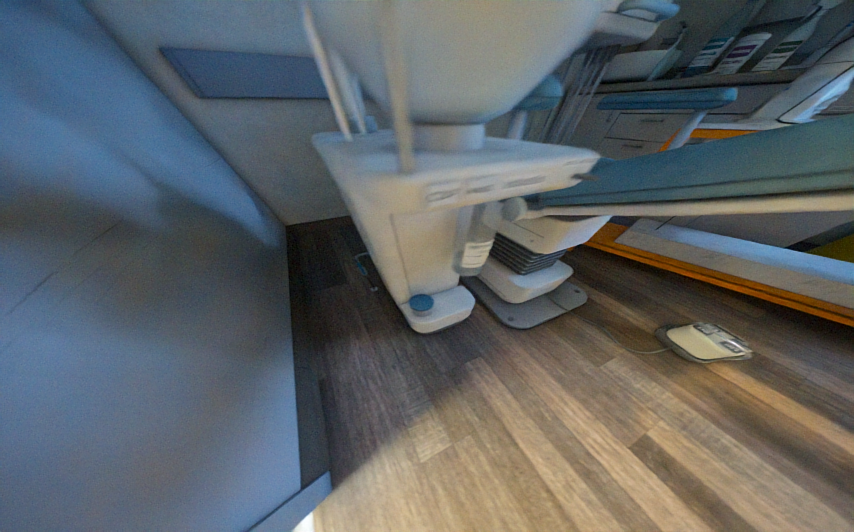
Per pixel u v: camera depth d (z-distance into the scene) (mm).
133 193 398
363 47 132
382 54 132
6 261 213
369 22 115
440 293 707
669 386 627
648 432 538
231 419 344
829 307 705
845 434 532
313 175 1146
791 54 892
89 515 182
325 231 1452
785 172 188
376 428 548
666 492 454
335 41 138
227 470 300
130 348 270
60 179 297
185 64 690
